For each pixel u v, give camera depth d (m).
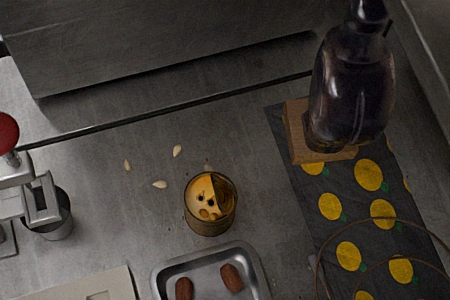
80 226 0.971
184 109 1.051
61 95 1.054
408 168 1.022
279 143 1.031
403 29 0.399
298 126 1.002
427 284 0.951
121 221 0.976
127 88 1.062
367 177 1.013
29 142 1.021
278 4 0.991
